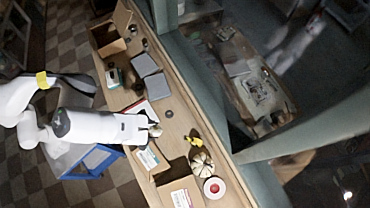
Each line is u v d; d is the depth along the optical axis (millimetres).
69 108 319
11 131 1726
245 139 608
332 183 778
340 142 822
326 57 2151
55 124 313
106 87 917
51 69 2081
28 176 1520
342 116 148
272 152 329
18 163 1571
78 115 323
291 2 2354
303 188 1070
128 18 854
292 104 930
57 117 313
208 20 2003
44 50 2209
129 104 877
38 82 364
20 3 1732
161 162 734
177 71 809
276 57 2108
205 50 1011
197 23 1254
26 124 640
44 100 1894
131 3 1120
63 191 1487
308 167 801
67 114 308
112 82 891
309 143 216
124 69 960
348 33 2452
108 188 1522
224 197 704
